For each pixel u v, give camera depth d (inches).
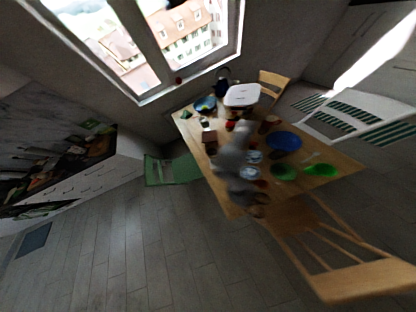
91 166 37.48
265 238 37.31
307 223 22.74
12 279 60.04
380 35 38.24
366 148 41.29
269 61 48.65
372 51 41.33
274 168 23.27
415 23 32.65
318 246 32.88
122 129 48.86
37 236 70.36
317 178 20.39
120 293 41.98
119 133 45.18
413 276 10.81
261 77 38.80
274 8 32.53
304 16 37.60
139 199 60.97
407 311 24.31
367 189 35.76
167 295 37.63
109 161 39.88
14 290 56.31
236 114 29.44
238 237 39.63
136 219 55.45
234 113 29.28
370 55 42.18
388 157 38.12
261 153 23.69
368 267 12.82
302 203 24.58
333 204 36.43
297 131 26.13
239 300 32.30
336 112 28.12
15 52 22.79
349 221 33.49
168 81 42.72
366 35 40.50
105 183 56.03
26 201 42.84
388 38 37.35
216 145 31.39
